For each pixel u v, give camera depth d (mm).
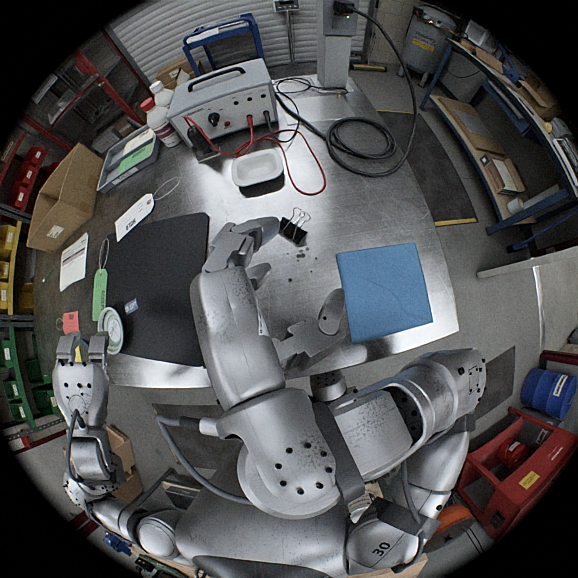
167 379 314
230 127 321
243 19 461
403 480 109
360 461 75
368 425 86
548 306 1010
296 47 1185
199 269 322
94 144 1150
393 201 313
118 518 81
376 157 310
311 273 312
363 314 299
